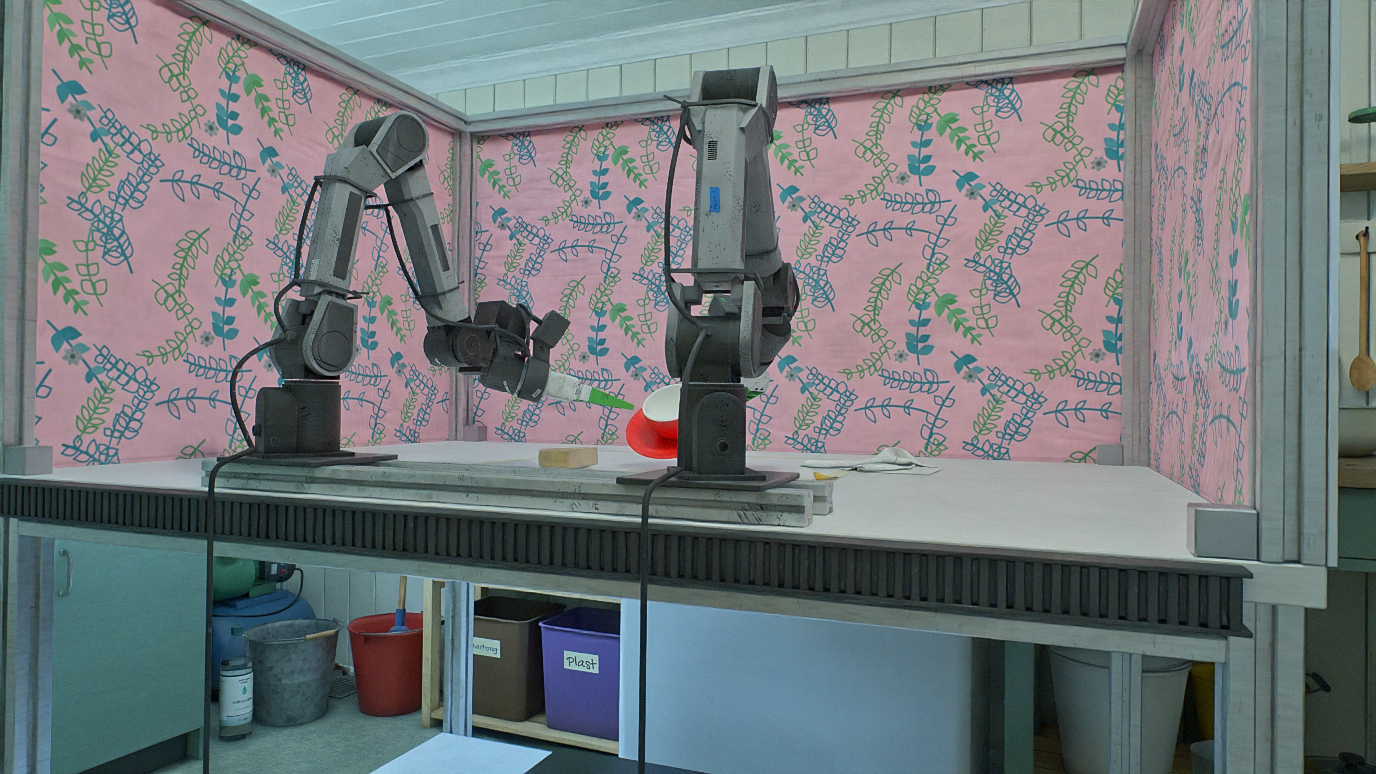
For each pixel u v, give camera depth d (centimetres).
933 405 168.7
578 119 193.3
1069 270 160.4
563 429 197.9
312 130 165.0
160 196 136.3
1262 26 62.8
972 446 166.0
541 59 285.4
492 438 204.6
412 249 115.0
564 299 198.3
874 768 183.7
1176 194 125.4
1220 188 96.2
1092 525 79.4
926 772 179.5
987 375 165.2
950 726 177.7
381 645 271.5
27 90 115.0
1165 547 67.9
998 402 164.5
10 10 112.7
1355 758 166.8
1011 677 180.0
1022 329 163.1
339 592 320.6
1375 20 199.8
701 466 78.8
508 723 257.1
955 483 117.3
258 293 153.8
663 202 189.8
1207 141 103.5
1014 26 230.8
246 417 151.7
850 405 174.5
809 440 177.4
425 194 112.6
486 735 260.8
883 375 172.2
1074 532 75.0
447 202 203.3
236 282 149.5
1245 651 63.3
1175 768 195.7
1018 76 164.0
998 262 164.8
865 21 245.6
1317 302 61.2
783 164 180.2
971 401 166.2
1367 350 199.8
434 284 115.0
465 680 203.1
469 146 204.4
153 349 135.5
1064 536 72.7
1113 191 157.9
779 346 118.6
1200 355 106.6
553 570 79.3
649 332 190.5
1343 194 201.8
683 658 201.4
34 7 115.1
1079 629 67.2
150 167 134.7
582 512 83.5
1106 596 63.3
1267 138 62.4
